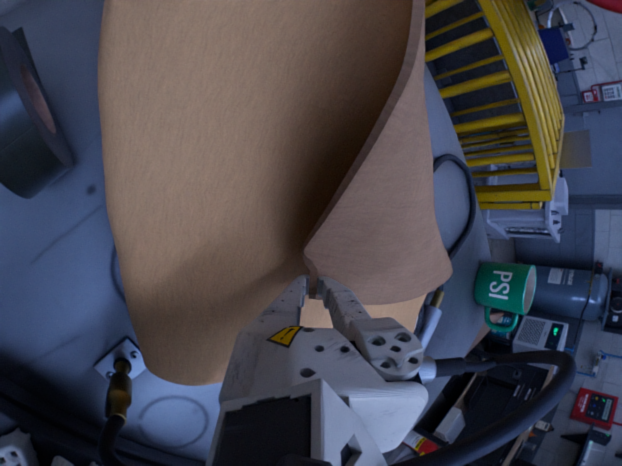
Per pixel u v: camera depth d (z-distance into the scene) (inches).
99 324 6.16
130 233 5.04
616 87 44.33
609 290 63.78
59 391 5.23
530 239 103.83
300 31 4.59
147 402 6.76
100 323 6.18
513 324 14.37
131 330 6.67
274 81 5.26
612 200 64.25
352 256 6.43
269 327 4.26
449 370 3.62
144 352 5.73
